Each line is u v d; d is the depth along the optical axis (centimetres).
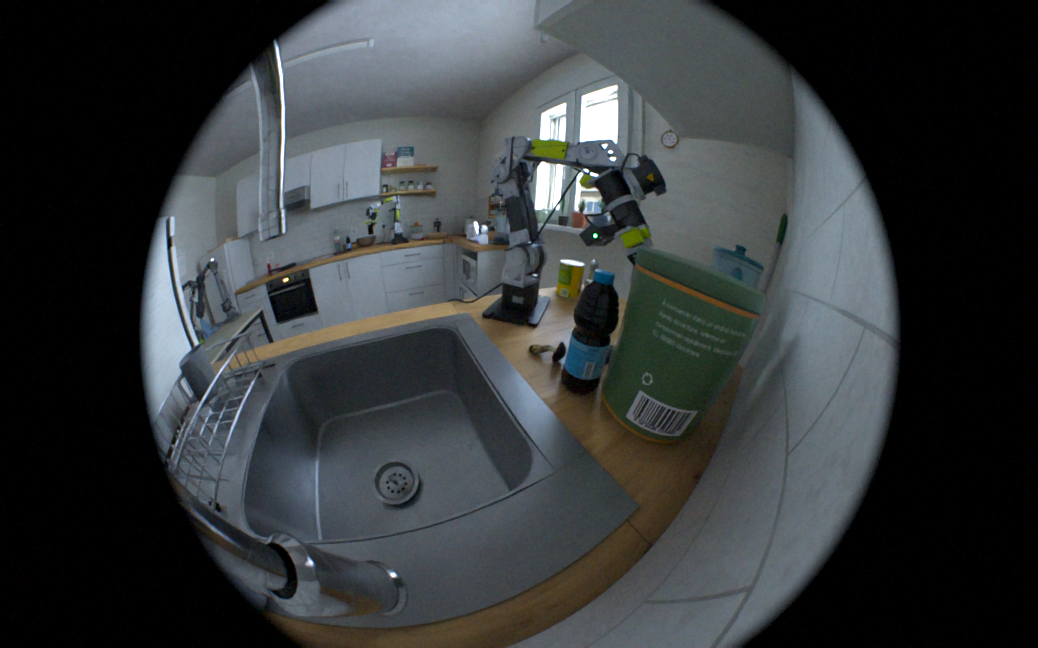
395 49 38.0
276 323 131.1
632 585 6.6
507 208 42.2
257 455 11.1
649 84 17.1
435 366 46.7
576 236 123.9
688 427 19.6
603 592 8.1
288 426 21.6
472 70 84.7
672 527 11.4
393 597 5.4
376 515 22.1
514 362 35.1
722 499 7.7
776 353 13.6
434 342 44.4
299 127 69.3
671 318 16.9
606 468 19.4
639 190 27.3
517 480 26.5
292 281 130.1
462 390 45.7
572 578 9.7
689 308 15.2
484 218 232.7
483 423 36.0
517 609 7.3
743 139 16.8
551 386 30.7
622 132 68.6
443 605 6.7
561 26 8.2
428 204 221.8
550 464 19.8
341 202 150.0
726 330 13.6
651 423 21.0
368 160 137.7
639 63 12.4
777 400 8.4
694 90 12.6
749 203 38.6
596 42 10.4
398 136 157.8
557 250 142.2
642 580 6.5
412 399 46.3
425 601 6.6
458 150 203.2
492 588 8.8
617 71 16.7
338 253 155.2
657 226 78.1
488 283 174.8
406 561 9.4
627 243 27.6
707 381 16.1
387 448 34.1
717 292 12.9
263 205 5.6
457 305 53.8
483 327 44.6
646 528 12.8
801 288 9.5
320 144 108.5
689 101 16.5
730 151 35.1
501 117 153.6
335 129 108.8
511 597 8.3
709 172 47.6
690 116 21.2
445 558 10.6
